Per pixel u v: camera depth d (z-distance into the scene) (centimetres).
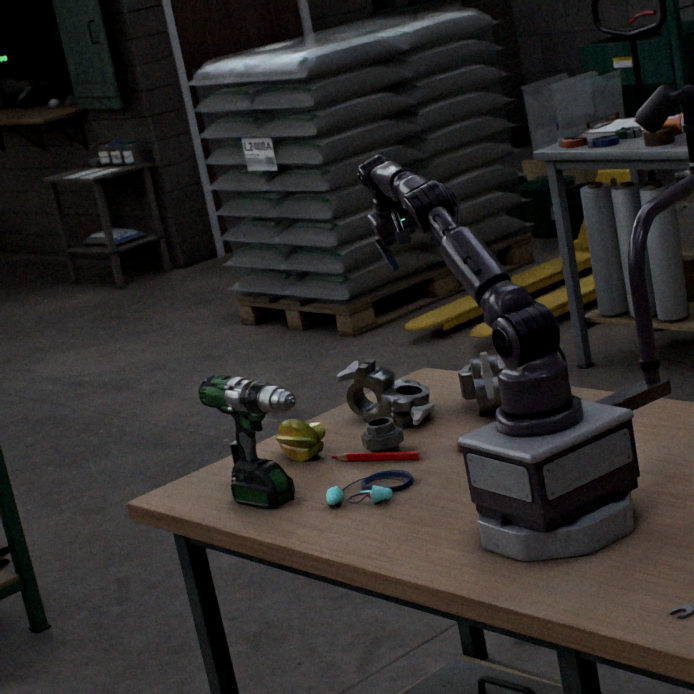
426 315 679.8
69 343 787.8
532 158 877.7
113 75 872.9
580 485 234.2
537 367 234.1
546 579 228.9
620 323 582.5
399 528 257.3
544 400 234.6
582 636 213.0
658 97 259.9
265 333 734.9
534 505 231.6
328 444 303.9
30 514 554.9
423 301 729.1
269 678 402.1
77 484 576.7
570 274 586.7
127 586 476.7
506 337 233.4
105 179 873.6
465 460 242.0
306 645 416.2
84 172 897.2
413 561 243.7
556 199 579.8
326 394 626.1
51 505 559.9
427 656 397.7
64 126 952.7
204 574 295.8
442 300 733.2
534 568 233.2
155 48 882.8
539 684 294.4
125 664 425.4
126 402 667.8
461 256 242.8
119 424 639.1
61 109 944.6
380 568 243.5
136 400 667.9
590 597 220.7
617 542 236.6
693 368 573.6
